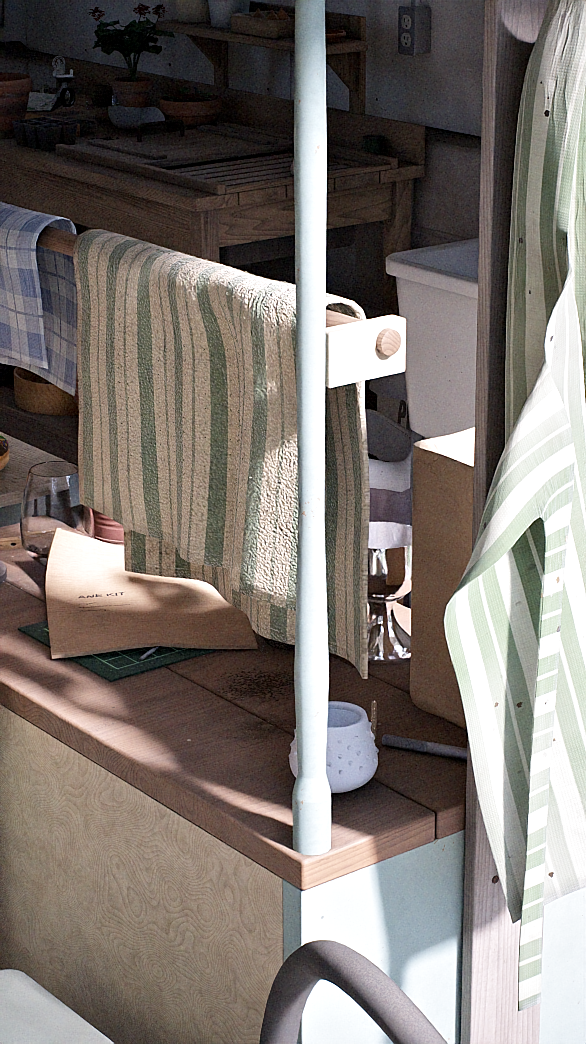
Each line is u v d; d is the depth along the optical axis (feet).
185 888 6.819
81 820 7.256
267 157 16.473
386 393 15.590
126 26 17.957
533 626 6.000
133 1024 7.262
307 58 5.586
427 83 16.469
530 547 5.939
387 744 6.967
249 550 6.467
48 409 17.554
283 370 6.239
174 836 6.807
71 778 7.251
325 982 6.466
